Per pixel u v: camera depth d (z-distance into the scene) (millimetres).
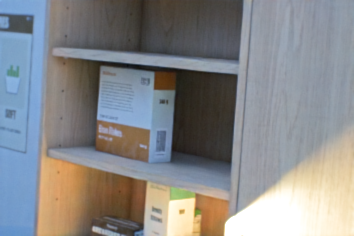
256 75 1433
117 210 2058
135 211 2076
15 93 2478
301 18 1365
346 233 1312
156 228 1731
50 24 1841
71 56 1804
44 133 1863
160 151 1779
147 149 1760
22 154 2462
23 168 2459
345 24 1306
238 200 1466
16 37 2469
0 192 2546
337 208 1323
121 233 1833
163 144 1783
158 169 1687
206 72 1901
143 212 2056
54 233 1917
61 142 1902
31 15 2415
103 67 1868
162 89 1762
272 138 1411
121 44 2005
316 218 1352
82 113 1938
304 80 1363
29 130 2435
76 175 1947
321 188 1344
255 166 1438
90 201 1988
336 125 1322
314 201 1354
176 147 1972
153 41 2020
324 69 1335
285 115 1391
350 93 1302
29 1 2423
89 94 1948
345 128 1310
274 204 1411
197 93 1922
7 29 2501
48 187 1889
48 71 1851
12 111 2491
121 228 1833
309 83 1356
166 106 1776
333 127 1326
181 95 1957
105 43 1966
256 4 1430
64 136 1906
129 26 2017
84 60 1925
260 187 1431
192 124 1934
